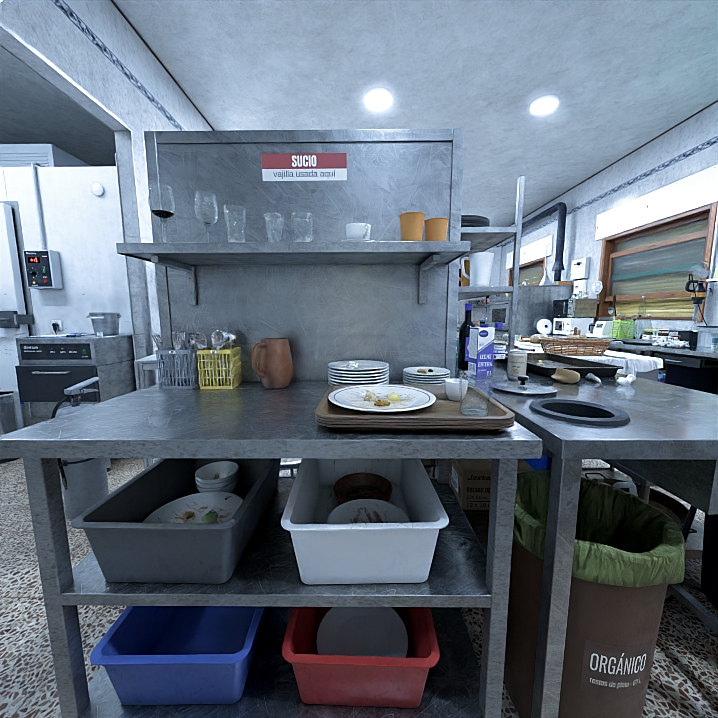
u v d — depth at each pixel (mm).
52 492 725
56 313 2742
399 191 1163
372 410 700
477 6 2237
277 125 3621
